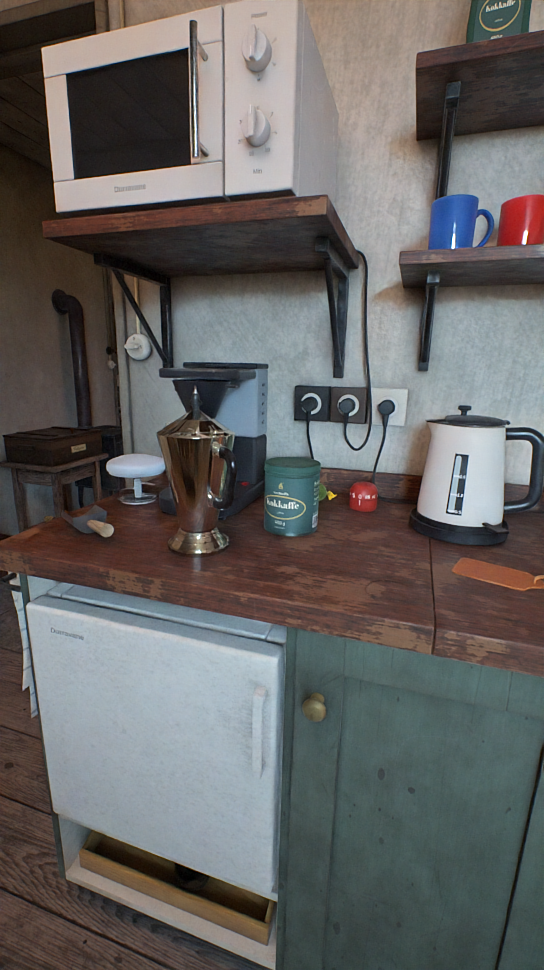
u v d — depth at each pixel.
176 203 0.739
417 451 1.059
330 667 0.627
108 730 0.797
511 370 0.959
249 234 0.758
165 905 0.924
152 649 0.719
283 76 0.636
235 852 0.770
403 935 0.711
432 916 0.684
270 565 0.705
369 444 1.090
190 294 1.141
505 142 0.871
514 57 0.664
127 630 0.727
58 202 0.790
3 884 1.059
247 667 0.669
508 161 0.877
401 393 1.011
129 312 1.205
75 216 0.820
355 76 0.921
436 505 0.828
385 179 0.948
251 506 1.001
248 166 0.679
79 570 0.701
